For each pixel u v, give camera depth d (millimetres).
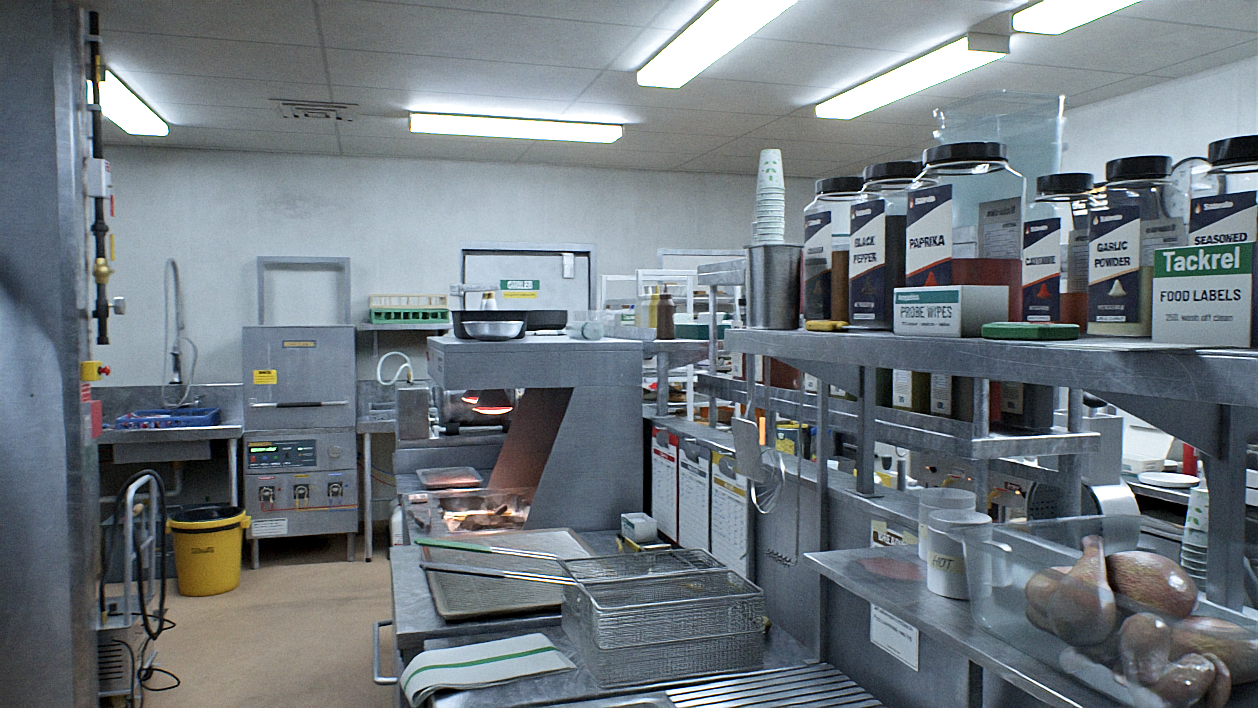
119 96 4086
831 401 1923
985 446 1485
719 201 6831
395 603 2012
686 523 2415
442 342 2632
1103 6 2913
